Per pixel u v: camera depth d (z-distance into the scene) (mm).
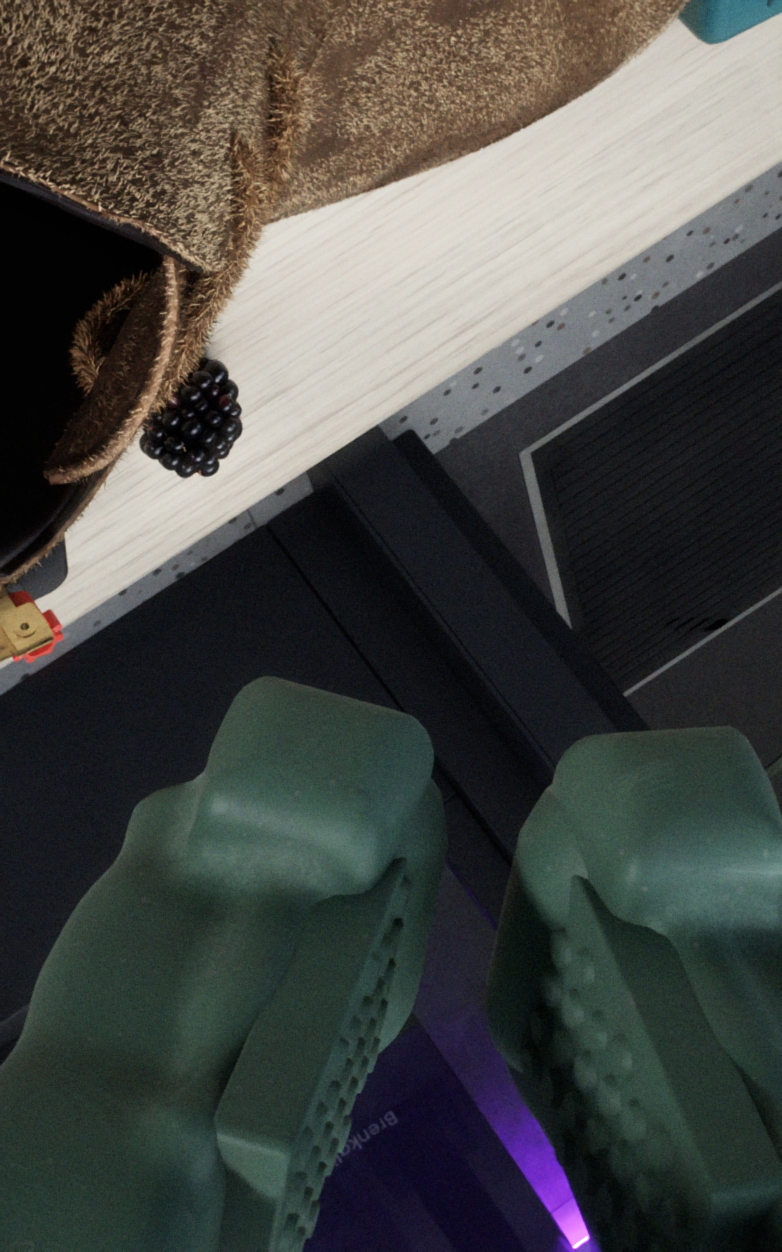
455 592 2339
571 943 186
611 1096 178
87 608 618
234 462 605
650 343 2732
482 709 2416
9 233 423
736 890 183
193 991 172
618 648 3308
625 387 2772
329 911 178
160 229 309
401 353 610
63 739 2495
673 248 2606
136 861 183
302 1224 174
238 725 183
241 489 616
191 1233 160
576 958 183
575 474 2863
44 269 418
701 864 181
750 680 3668
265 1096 164
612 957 179
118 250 432
